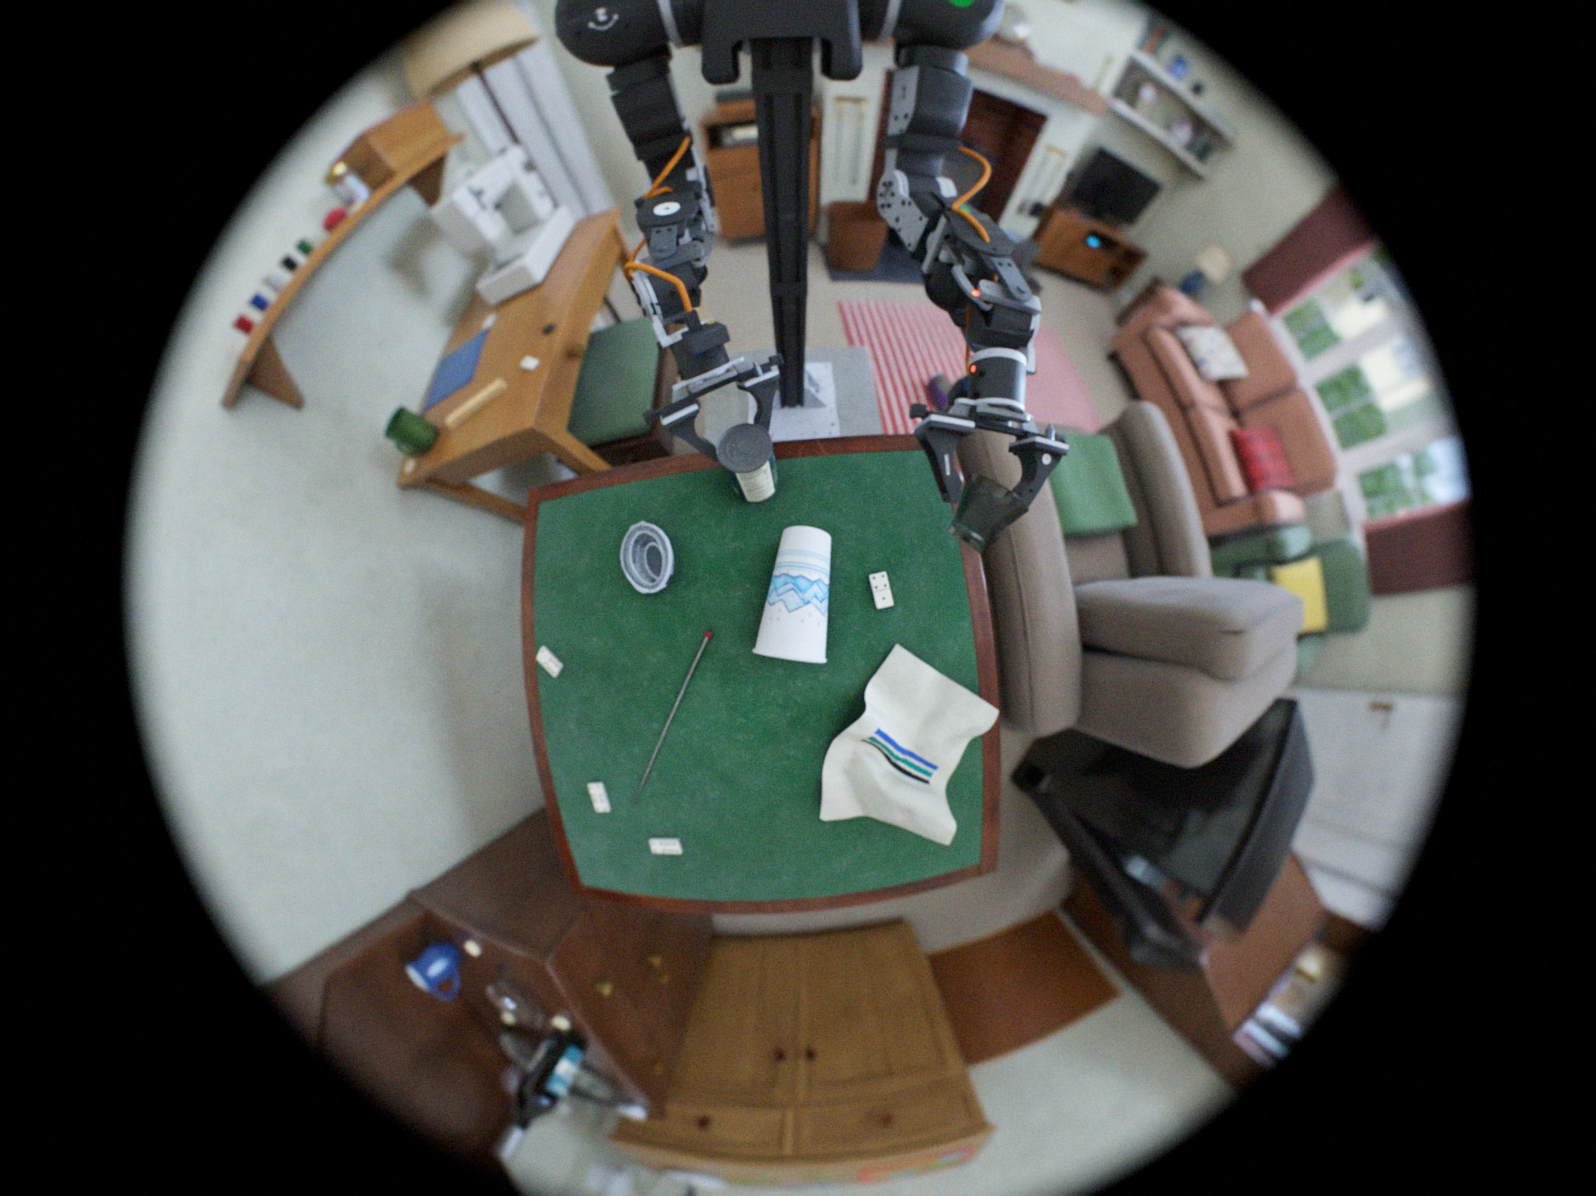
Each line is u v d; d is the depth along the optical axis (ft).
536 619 1.325
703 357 0.781
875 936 2.672
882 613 1.335
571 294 1.506
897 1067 0.999
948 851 1.171
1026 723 1.579
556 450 1.710
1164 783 1.540
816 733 1.264
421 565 1.605
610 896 1.115
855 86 1.587
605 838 1.172
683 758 1.244
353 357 0.767
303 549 0.671
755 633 1.323
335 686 0.813
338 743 0.738
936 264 0.787
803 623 1.072
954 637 1.320
